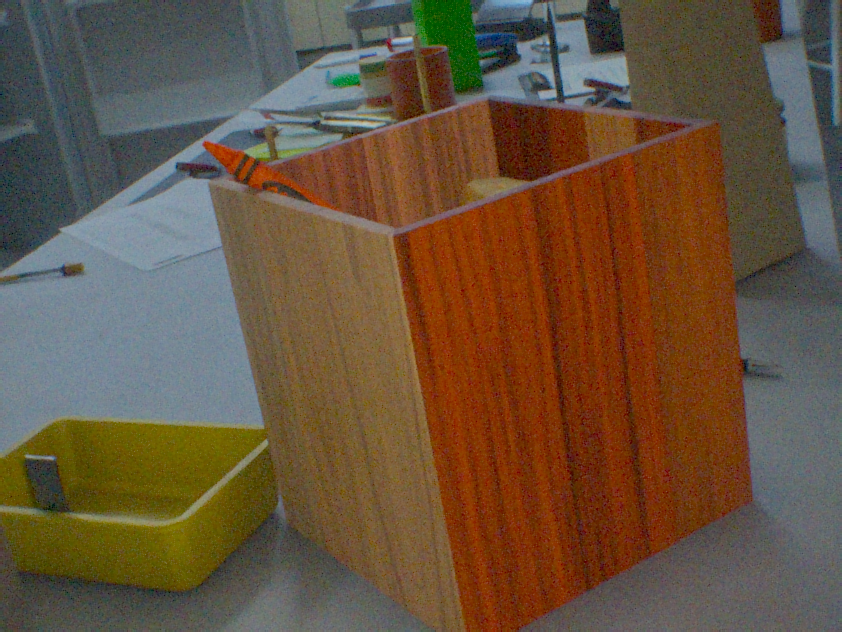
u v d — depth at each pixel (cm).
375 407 64.4
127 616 73.8
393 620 68.9
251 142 190.8
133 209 164.2
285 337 71.2
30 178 327.6
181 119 303.8
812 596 64.4
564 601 67.4
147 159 308.1
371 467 67.2
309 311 67.3
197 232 149.2
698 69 102.2
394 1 272.0
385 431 64.3
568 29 238.6
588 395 65.4
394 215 79.7
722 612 64.5
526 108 78.6
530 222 61.2
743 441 72.4
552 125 76.9
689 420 69.7
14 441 100.7
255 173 69.9
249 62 298.8
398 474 64.7
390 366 61.5
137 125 305.3
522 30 234.7
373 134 77.7
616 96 178.8
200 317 120.9
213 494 74.5
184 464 85.4
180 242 146.4
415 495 63.9
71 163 313.2
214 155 70.1
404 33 749.0
